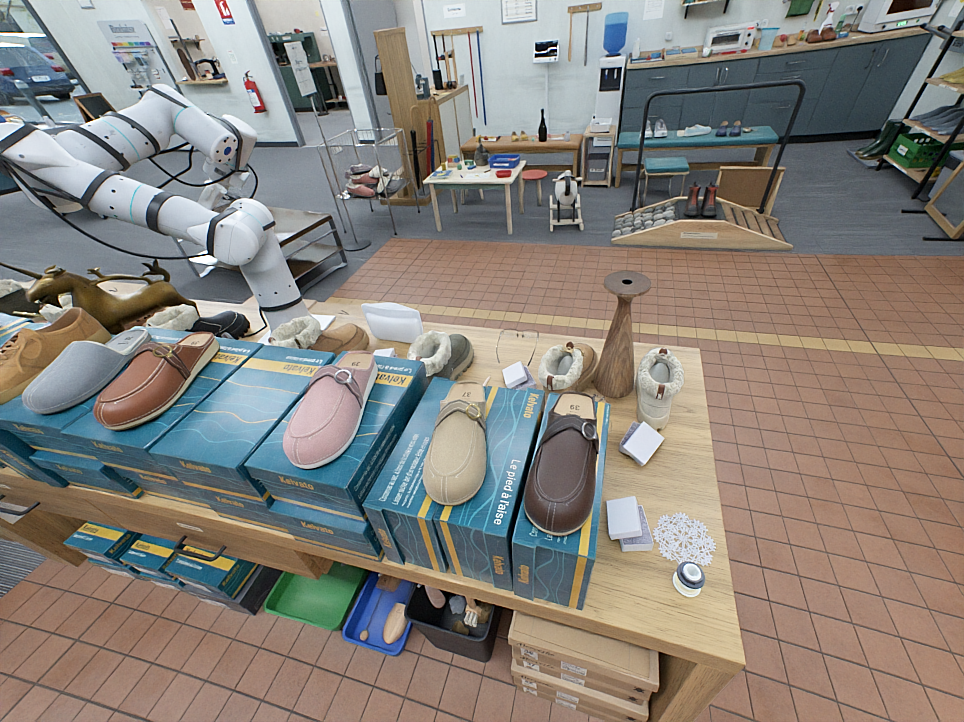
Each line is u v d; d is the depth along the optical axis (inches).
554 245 140.36
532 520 24.18
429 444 30.07
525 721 48.40
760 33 193.89
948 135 134.67
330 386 28.70
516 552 24.77
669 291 113.31
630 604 28.16
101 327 42.24
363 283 131.82
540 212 163.30
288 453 26.41
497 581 28.78
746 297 108.08
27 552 71.05
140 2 260.63
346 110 391.50
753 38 195.38
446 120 189.07
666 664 36.09
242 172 55.97
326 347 48.23
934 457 69.67
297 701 51.90
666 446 37.55
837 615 54.00
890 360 86.80
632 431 37.91
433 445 27.18
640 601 28.25
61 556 65.81
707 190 129.64
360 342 51.20
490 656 52.37
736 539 61.74
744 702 48.36
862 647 51.58
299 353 37.19
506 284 123.50
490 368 47.71
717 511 32.56
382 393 32.33
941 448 70.84
